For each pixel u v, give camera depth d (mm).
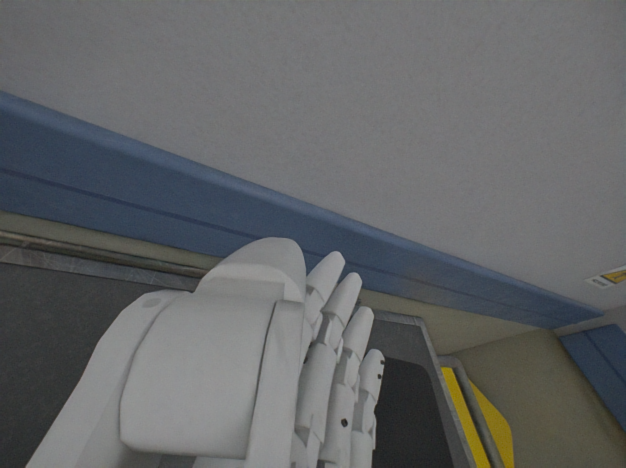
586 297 634
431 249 390
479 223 360
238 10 163
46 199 248
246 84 197
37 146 205
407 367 376
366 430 106
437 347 981
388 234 350
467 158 268
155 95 199
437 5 167
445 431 345
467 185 299
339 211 321
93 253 285
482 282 472
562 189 315
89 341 218
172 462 199
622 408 643
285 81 197
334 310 112
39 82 188
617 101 228
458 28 178
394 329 417
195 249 330
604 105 231
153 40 172
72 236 326
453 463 322
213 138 231
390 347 388
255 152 245
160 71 187
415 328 446
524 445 799
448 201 319
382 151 254
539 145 261
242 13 164
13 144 202
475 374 977
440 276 441
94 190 243
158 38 171
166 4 158
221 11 162
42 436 176
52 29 165
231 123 221
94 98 198
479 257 439
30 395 184
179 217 280
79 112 206
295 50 181
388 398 328
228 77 192
